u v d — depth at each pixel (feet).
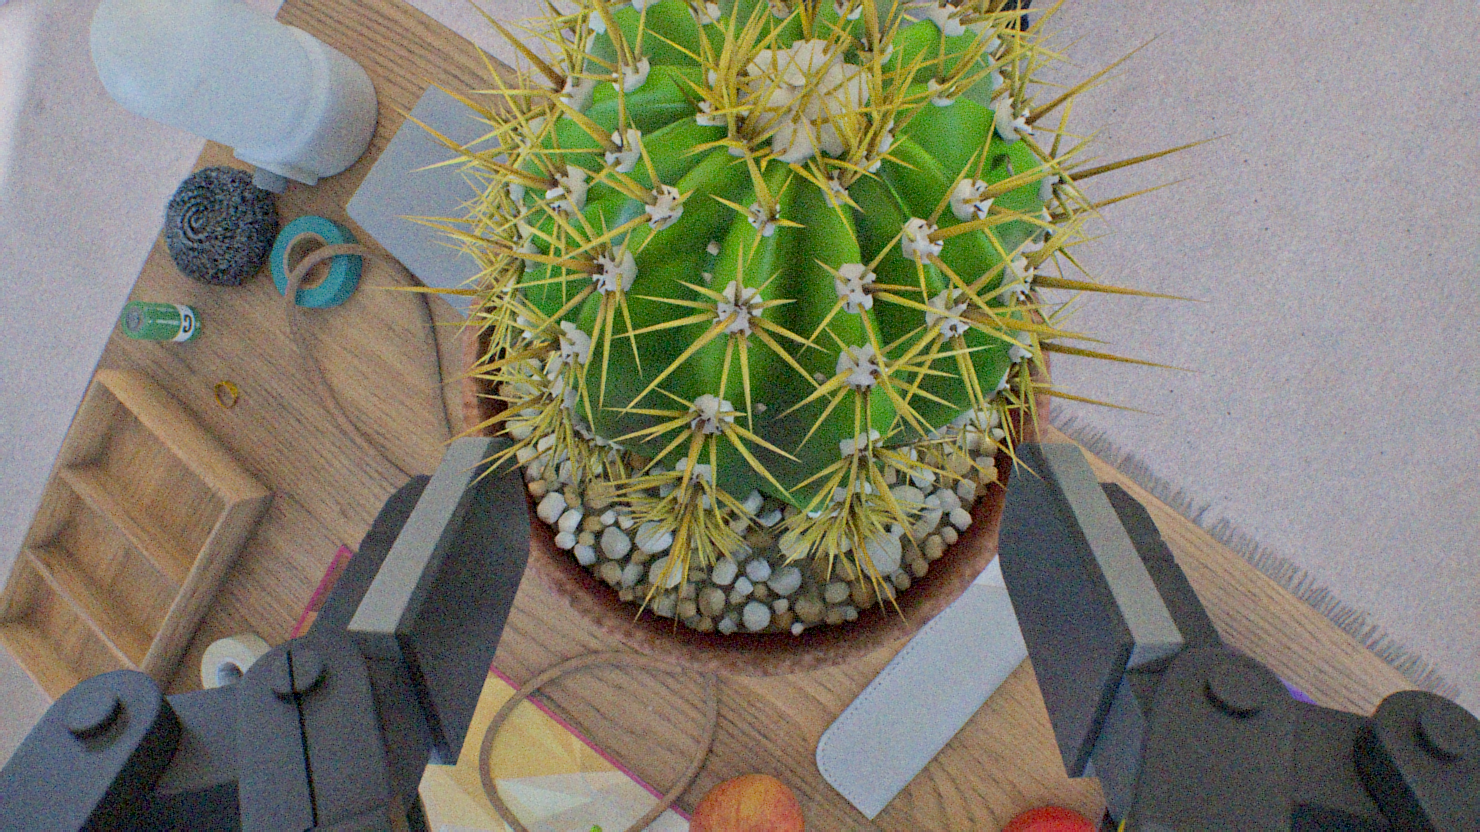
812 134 0.174
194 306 1.813
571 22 0.223
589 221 0.201
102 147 4.701
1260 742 0.210
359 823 0.179
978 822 1.569
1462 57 3.454
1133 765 0.244
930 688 1.555
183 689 1.865
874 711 1.581
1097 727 0.270
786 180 0.174
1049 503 0.314
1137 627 0.253
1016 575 0.354
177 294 1.820
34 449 4.885
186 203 1.684
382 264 1.727
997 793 1.560
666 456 0.259
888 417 0.219
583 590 0.426
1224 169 3.683
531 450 0.450
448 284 1.459
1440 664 3.589
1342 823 0.209
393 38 1.704
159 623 1.842
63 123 4.754
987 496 0.455
